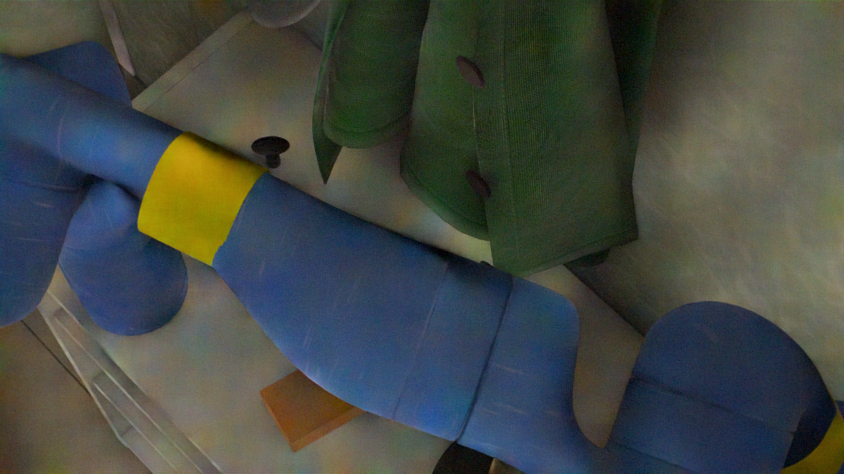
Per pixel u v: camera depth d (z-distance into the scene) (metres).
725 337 0.589
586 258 0.974
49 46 1.835
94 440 1.880
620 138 0.823
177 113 1.356
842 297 0.976
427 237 1.308
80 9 1.832
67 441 1.879
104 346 1.268
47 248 0.607
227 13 1.519
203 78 1.371
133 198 1.063
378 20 0.767
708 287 1.119
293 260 0.585
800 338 1.062
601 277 1.261
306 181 1.329
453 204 0.843
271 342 1.270
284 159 1.338
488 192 0.796
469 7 0.704
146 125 0.596
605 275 1.252
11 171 0.580
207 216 0.585
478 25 0.673
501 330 0.587
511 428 0.590
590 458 0.587
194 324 1.276
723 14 0.857
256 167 0.607
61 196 0.603
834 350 1.034
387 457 1.230
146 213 0.592
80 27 1.859
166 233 0.597
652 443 0.592
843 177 0.878
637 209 1.120
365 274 0.587
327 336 0.587
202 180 0.584
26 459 1.869
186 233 0.592
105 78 0.993
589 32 0.715
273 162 1.324
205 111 1.357
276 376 1.258
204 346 1.268
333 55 0.817
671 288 1.170
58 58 1.001
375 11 0.762
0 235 0.584
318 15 1.335
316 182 1.329
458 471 1.193
